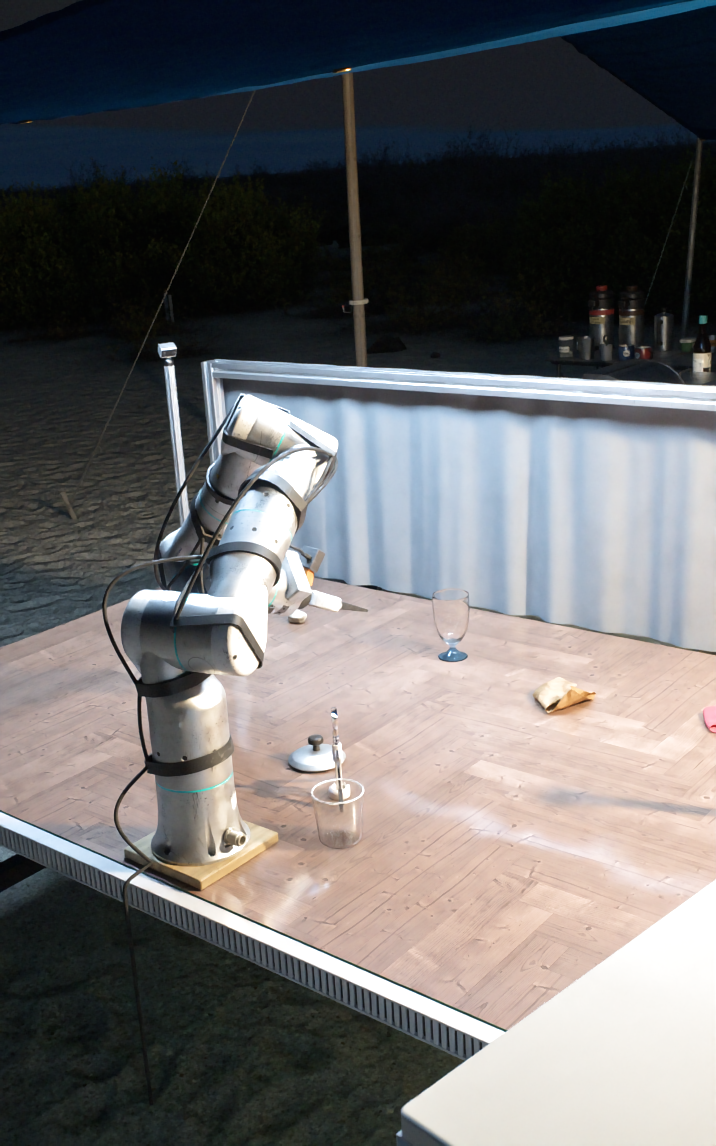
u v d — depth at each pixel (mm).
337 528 3328
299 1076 2616
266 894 1899
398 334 14553
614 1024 977
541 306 13866
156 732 1930
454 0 3787
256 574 1915
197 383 11980
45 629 5427
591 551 2833
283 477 2009
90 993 2933
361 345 5851
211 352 14045
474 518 3023
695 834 1988
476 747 2337
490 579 3041
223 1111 2531
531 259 14749
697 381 4587
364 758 2323
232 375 3334
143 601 1906
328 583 3342
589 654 2744
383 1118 2484
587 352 6888
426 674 2693
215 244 18143
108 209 18207
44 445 9465
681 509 2668
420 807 2130
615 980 1029
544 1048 955
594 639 2828
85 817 2171
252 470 2150
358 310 5802
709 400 2515
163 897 1915
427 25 3534
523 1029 978
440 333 14504
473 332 14400
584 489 2802
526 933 1761
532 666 2698
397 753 2334
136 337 15558
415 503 3131
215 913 1864
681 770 2198
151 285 17723
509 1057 948
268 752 2373
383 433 3129
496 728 2411
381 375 3015
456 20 3513
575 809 2090
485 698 2551
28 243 17661
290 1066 2647
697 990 1010
